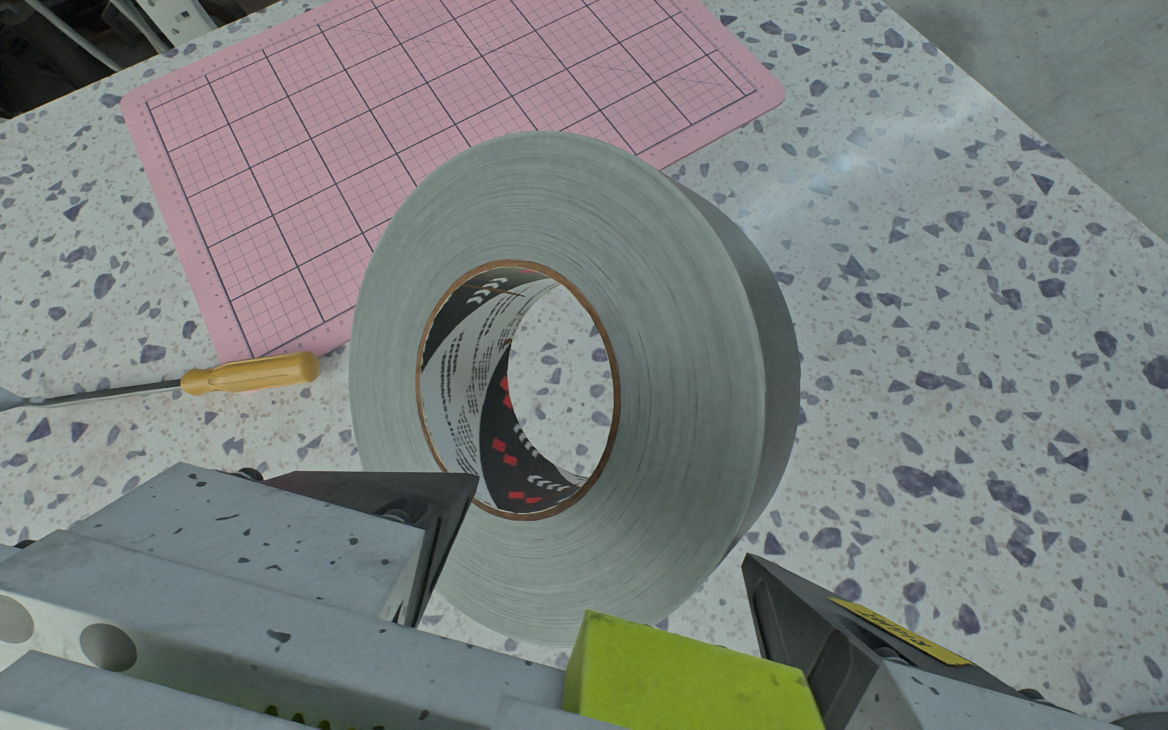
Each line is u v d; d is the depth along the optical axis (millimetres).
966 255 366
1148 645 285
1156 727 256
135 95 443
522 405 343
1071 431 324
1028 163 389
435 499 117
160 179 412
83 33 1672
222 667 61
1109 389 331
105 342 370
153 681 63
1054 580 297
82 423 351
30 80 1640
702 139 404
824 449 326
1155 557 299
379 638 68
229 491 86
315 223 393
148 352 366
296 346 360
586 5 457
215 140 423
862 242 372
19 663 55
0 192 417
